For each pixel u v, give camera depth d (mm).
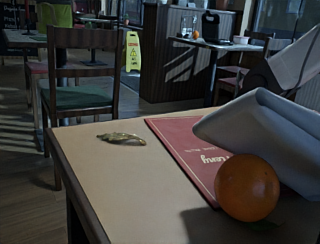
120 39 1455
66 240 1259
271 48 2107
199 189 386
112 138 502
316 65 405
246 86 481
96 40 1391
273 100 273
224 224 332
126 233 304
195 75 3425
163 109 3065
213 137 348
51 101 1414
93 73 1458
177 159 457
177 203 360
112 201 351
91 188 372
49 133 516
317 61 402
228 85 2417
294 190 383
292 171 347
